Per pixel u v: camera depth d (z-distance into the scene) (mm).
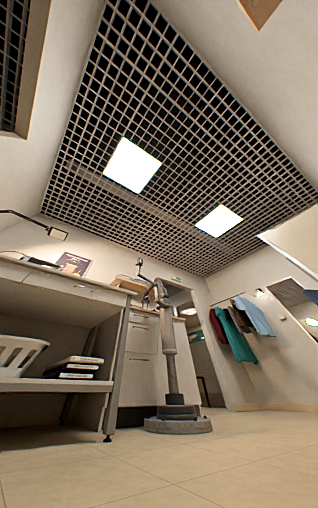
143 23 1475
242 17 949
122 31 1303
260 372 2168
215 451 514
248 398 1948
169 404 911
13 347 785
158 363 1225
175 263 3875
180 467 401
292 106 1297
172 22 1269
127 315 1119
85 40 1273
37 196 2197
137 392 1005
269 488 309
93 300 1088
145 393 1024
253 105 1562
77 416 1026
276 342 2212
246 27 984
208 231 2893
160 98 2021
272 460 441
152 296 2444
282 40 930
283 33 897
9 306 1147
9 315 1332
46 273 1039
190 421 780
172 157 2523
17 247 1883
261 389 2066
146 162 2033
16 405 994
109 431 639
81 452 510
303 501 271
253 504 264
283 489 306
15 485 323
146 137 2326
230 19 998
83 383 715
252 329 2540
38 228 2317
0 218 1755
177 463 424
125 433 763
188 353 1447
